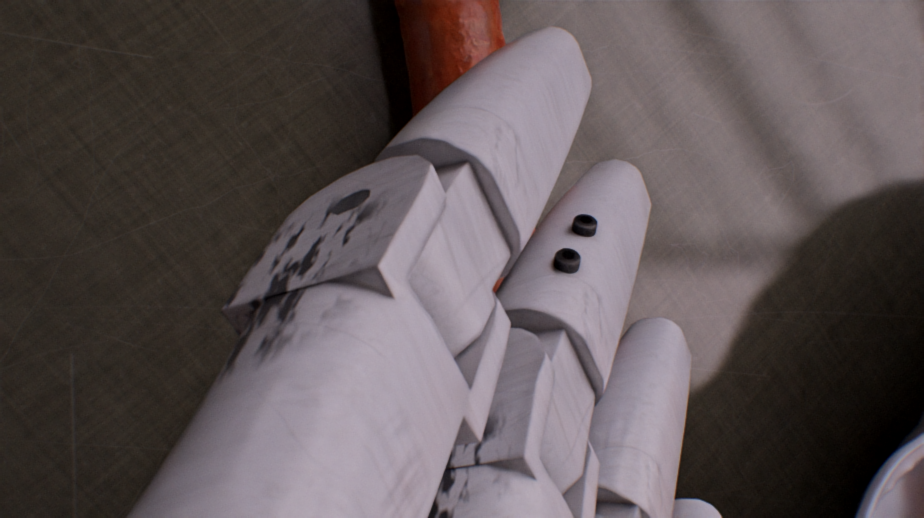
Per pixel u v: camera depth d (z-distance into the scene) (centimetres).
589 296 7.0
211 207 14.2
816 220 19.0
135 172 13.8
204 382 14.1
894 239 19.9
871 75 19.7
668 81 17.6
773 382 18.5
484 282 5.2
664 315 17.5
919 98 20.2
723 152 18.1
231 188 14.4
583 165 16.9
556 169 6.6
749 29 18.4
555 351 6.5
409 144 5.6
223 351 14.3
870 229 19.6
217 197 14.3
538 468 5.3
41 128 13.3
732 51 18.3
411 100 14.7
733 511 18.0
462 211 5.3
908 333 20.0
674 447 8.3
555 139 6.6
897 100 20.0
